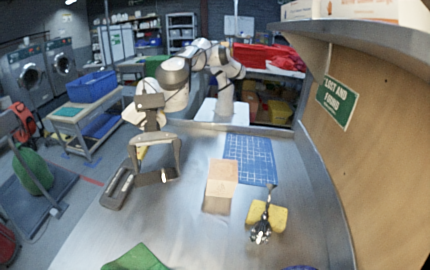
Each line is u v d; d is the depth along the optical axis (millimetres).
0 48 2327
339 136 351
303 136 582
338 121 359
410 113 88
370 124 218
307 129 572
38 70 2635
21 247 765
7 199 1121
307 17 267
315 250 259
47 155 1909
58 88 3308
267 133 724
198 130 802
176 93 450
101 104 1896
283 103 2037
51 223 1075
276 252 294
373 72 197
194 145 705
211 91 2448
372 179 184
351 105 296
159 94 352
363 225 164
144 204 466
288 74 1558
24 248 773
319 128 477
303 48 424
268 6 3658
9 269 524
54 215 1103
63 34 4372
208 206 451
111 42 2706
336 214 272
